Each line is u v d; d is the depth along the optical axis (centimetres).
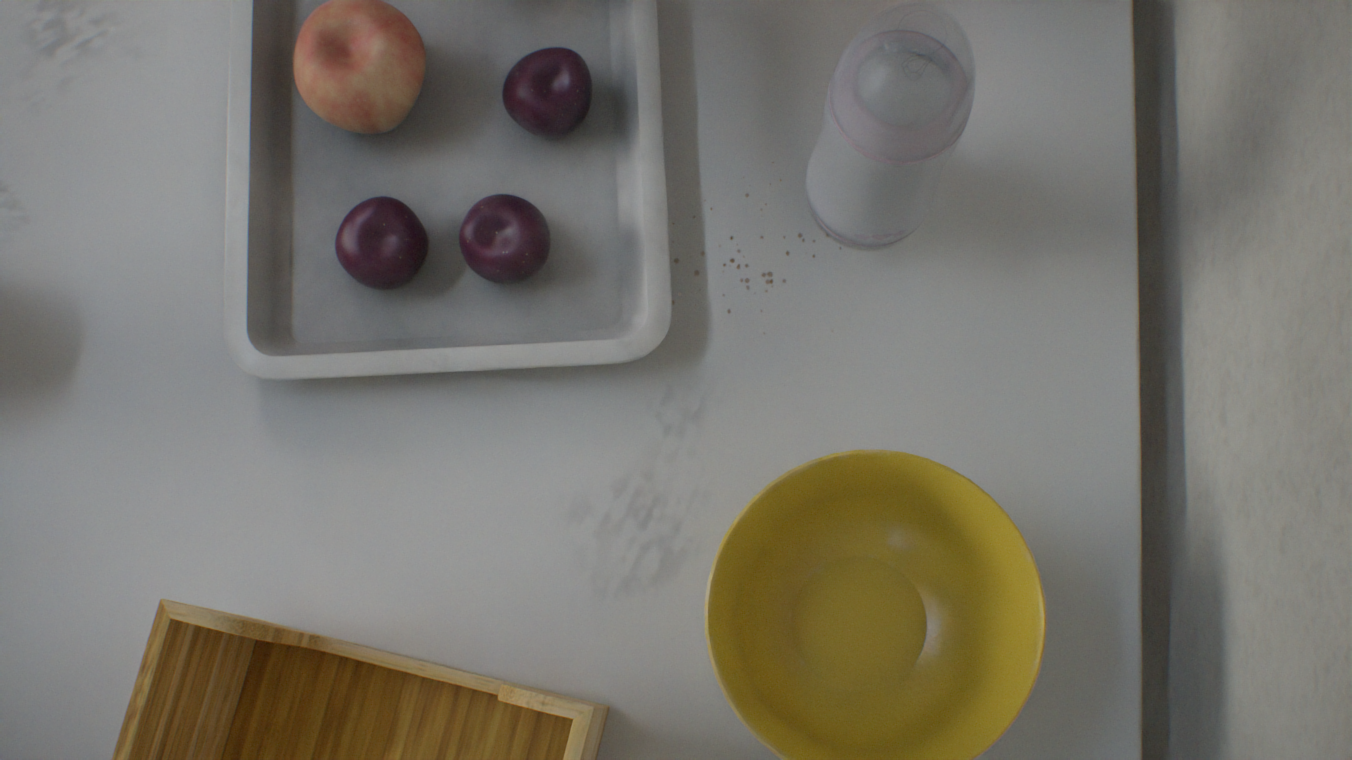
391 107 73.4
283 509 73.8
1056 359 75.2
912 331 75.6
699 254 76.6
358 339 75.6
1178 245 77.6
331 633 72.5
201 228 77.1
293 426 74.7
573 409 74.8
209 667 65.5
